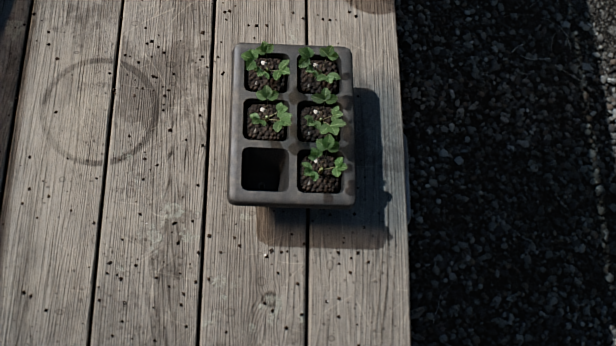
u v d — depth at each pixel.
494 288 1.547
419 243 1.589
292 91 0.851
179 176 0.858
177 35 0.939
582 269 1.558
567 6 1.857
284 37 0.937
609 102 1.739
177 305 0.792
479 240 1.591
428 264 1.568
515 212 1.615
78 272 0.808
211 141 0.877
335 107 0.821
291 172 0.807
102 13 0.954
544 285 1.539
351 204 0.791
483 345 1.493
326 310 0.787
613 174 1.645
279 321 0.783
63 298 0.795
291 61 0.867
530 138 1.693
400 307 0.786
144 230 0.830
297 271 0.807
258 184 0.853
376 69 0.916
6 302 0.793
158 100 0.901
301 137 0.832
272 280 0.803
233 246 0.821
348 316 0.784
